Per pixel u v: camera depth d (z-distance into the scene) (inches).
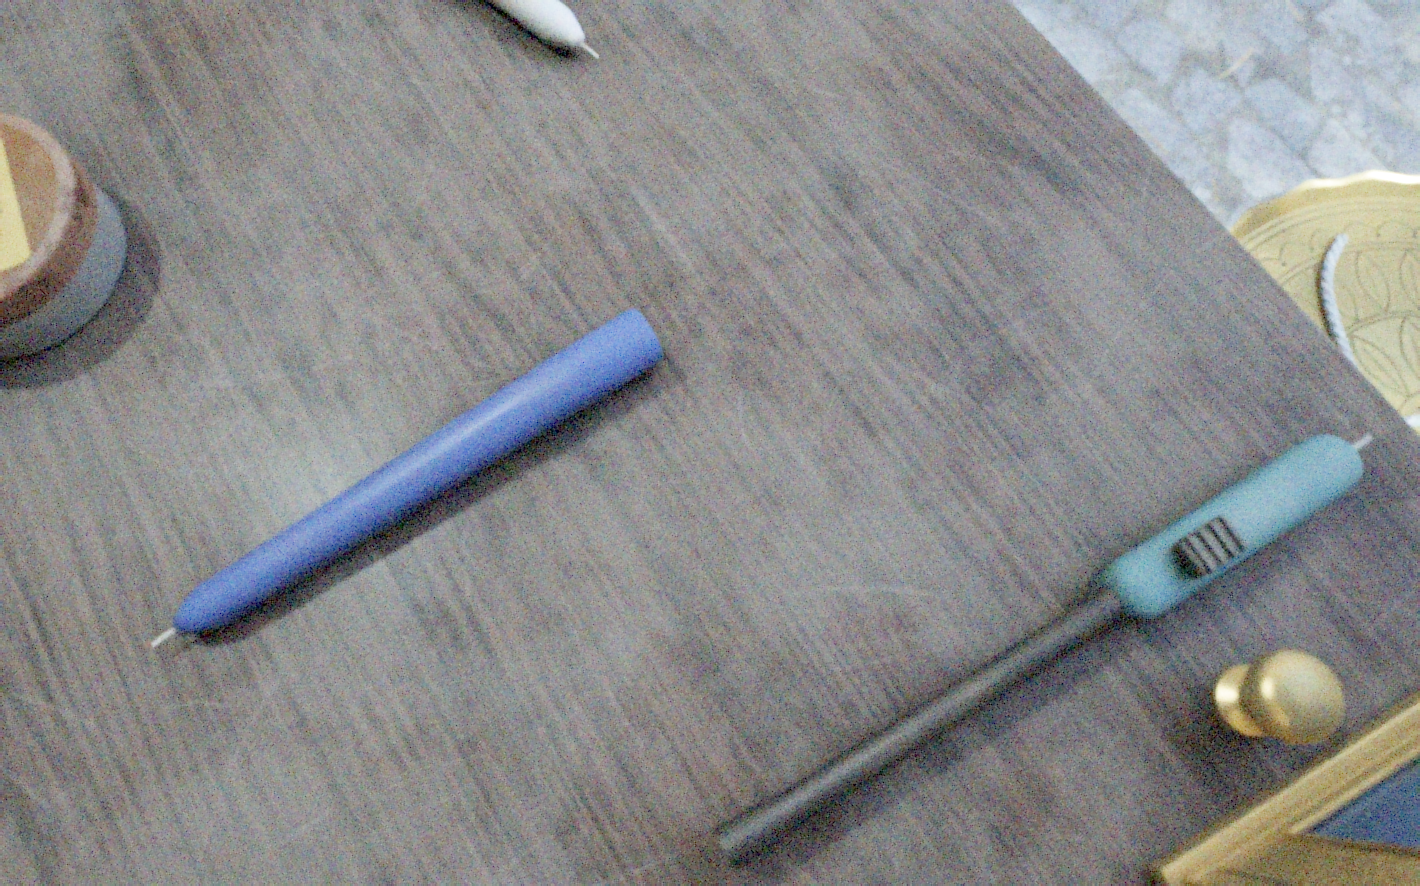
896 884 10.91
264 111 14.40
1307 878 8.96
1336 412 12.81
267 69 14.66
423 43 14.82
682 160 14.10
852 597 11.99
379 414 12.79
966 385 12.93
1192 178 52.00
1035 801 11.20
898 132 14.27
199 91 14.53
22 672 11.67
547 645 11.80
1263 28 55.45
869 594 12.01
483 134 14.26
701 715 11.53
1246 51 54.91
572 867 10.97
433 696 11.59
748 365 13.02
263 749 11.38
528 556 12.16
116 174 14.04
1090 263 13.55
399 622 11.88
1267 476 11.41
